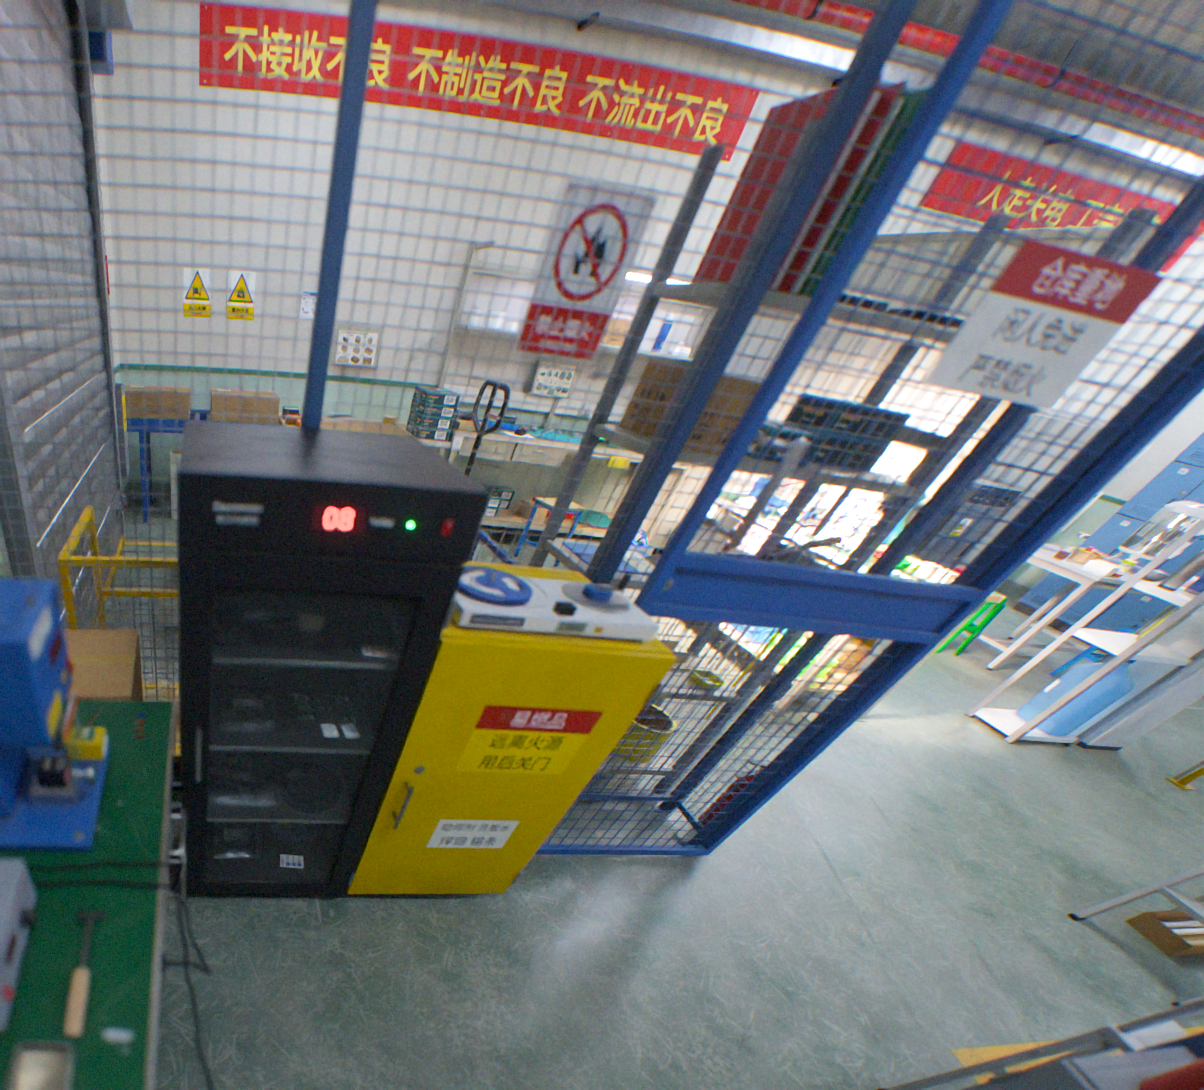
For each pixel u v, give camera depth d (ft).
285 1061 4.491
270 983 4.984
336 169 2.627
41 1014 2.195
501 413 7.616
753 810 5.583
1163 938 5.545
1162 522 9.483
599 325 3.201
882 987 5.117
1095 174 9.155
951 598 3.654
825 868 6.287
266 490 2.653
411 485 2.641
